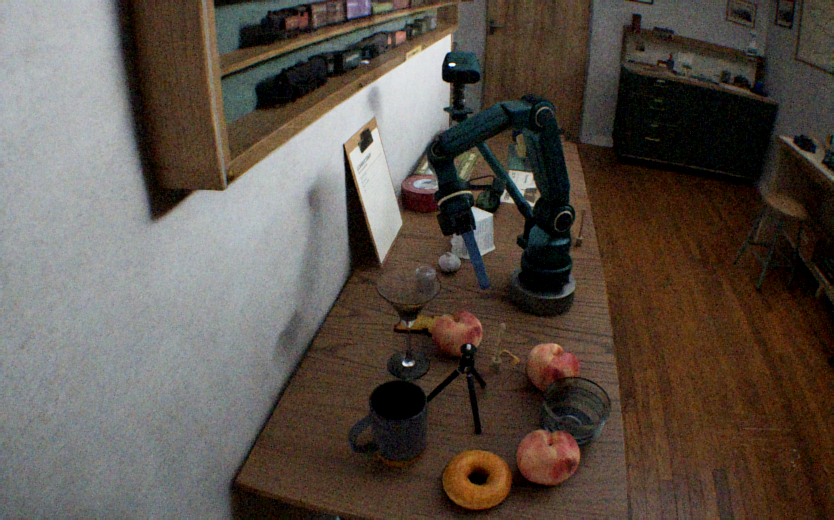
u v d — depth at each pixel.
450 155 0.838
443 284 1.155
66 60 0.333
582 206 1.513
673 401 1.787
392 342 0.987
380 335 1.005
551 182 0.915
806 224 2.527
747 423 1.639
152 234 0.501
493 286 1.147
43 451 0.352
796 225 2.643
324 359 0.945
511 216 1.447
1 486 0.296
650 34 3.724
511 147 1.964
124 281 0.464
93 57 0.363
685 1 3.478
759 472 1.432
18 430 0.323
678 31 3.649
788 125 3.133
